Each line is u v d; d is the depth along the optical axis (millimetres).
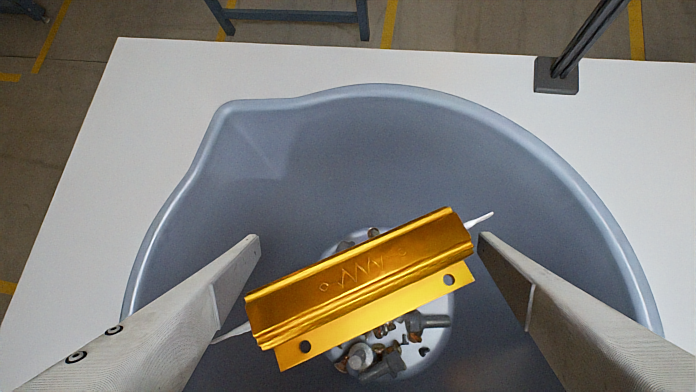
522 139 194
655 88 468
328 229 425
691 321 387
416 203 366
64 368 63
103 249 518
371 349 408
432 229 125
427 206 359
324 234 429
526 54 1373
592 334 70
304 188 319
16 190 1541
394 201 382
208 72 586
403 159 288
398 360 379
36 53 1772
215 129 226
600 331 70
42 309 504
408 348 415
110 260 511
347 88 219
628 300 168
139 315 81
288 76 560
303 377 354
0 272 1432
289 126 237
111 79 613
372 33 1509
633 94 470
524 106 488
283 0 1636
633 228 422
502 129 198
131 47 628
